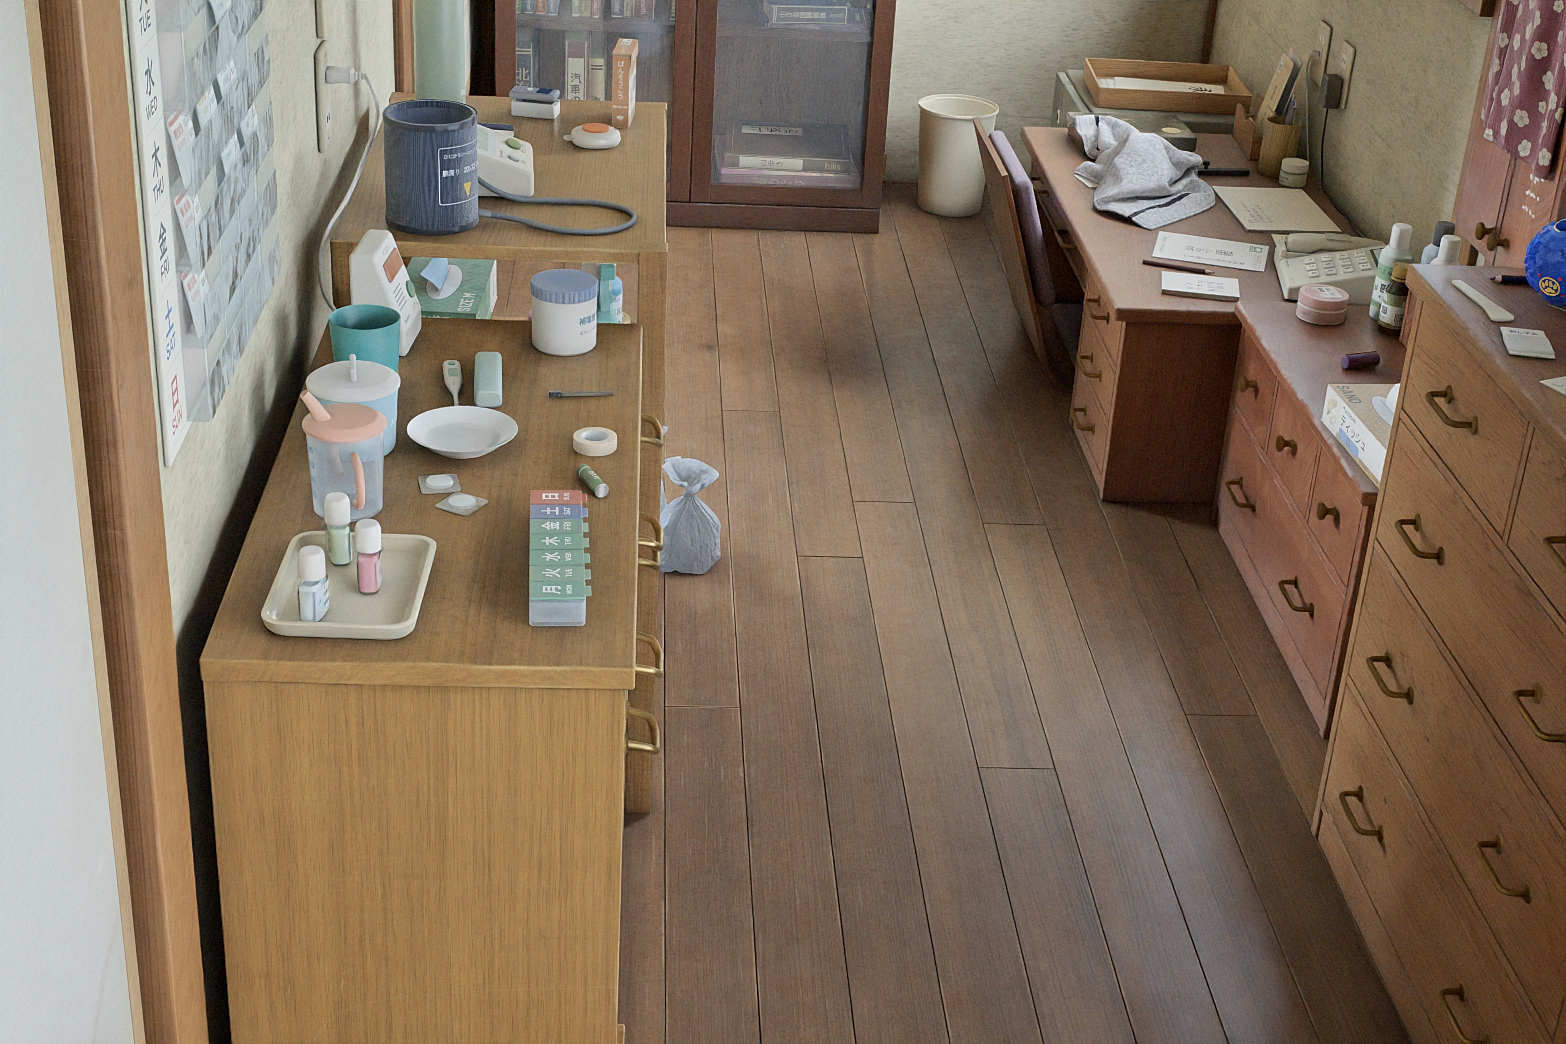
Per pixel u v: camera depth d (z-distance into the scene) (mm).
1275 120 4610
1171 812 3114
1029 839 3034
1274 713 3379
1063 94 5155
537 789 1988
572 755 1973
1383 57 4282
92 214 1577
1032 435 4292
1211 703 3396
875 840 3012
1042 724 3313
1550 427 2275
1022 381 4541
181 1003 1936
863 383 4485
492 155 2788
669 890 2882
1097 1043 2650
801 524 3882
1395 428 2785
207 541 2082
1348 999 2753
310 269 2687
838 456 4153
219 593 2149
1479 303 2581
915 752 3221
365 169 2888
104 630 1735
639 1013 2654
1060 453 4222
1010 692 3393
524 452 2318
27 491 1491
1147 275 3993
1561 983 2251
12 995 1485
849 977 2739
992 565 3779
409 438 2334
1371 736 2846
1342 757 2960
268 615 1940
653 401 2750
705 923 2822
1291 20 4900
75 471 1612
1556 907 2267
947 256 5225
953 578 3728
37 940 1545
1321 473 3352
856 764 3183
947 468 4131
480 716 1949
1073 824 3073
